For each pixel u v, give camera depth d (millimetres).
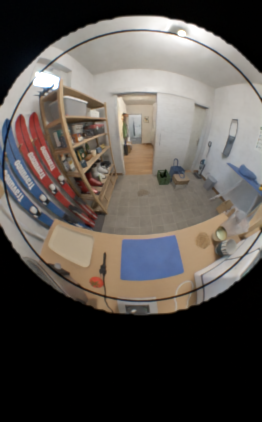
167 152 1768
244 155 694
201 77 708
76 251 165
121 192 1602
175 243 239
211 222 284
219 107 999
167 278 102
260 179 369
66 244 174
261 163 361
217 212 966
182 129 1469
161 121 1386
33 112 183
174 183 1592
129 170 2355
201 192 1476
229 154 1035
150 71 849
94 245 220
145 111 3920
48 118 375
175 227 925
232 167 801
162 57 479
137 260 185
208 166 1688
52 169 469
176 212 1155
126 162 2813
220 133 1189
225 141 1096
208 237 219
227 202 937
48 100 287
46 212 344
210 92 959
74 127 664
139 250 225
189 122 1376
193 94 1065
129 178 2024
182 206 1246
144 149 4091
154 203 1360
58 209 447
